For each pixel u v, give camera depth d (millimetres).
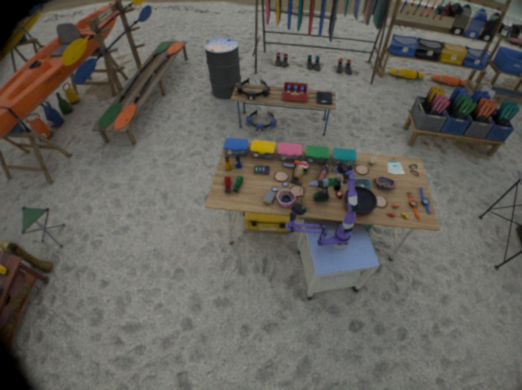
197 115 3836
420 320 2322
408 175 2328
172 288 2420
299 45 4767
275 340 2206
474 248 2753
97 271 2469
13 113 2469
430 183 3255
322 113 3958
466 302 2417
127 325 2209
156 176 3166
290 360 2120
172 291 2404
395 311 2368
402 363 2116
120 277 2450
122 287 2397
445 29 4061
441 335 2245
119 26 5688
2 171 3139
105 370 1987
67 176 3123
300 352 2158
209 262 2580
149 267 2524
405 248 2736
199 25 5659
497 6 3592
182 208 2921
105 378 1952
